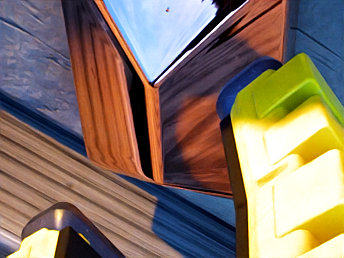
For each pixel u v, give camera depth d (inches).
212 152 8.03
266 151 5.28
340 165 4.79
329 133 5.08
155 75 7.13
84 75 8.13
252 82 5.81
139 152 8.05
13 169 10.07
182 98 7.37
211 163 8.15
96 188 10.44
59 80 9.37
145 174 8.22
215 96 7.49
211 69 7.23
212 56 7.13
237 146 5.61
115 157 8.60
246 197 5.28
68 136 10.57
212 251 10.78
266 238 4.86
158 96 7.26
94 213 10.29
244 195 5.30
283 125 5.29
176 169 8.04
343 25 7.70
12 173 10.05
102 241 6.73
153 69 7.12
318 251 4.51
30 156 10.23
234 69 7.33
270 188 5.08
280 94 5.48
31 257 6.44
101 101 8.13
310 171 4.89
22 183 10.05
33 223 6.65
